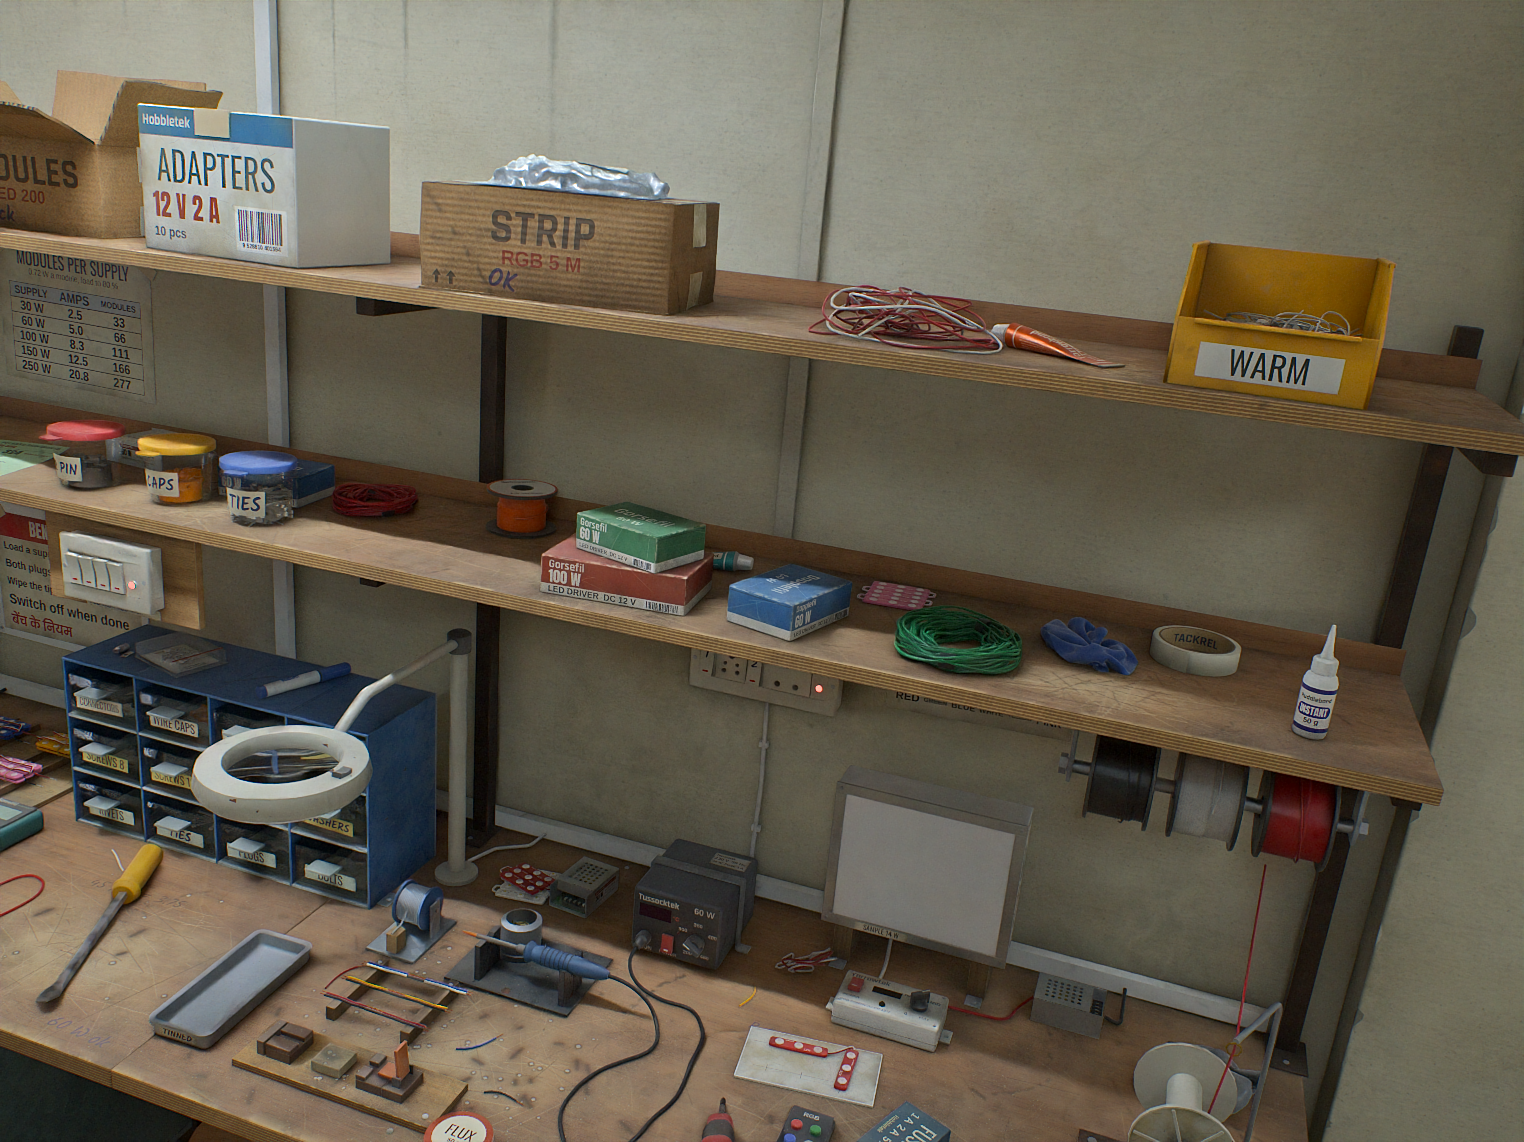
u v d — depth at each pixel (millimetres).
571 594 1393
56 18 1800
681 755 1781
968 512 1550
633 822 1838
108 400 1955
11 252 1939
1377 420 1056
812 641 1331
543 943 1610
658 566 1357
